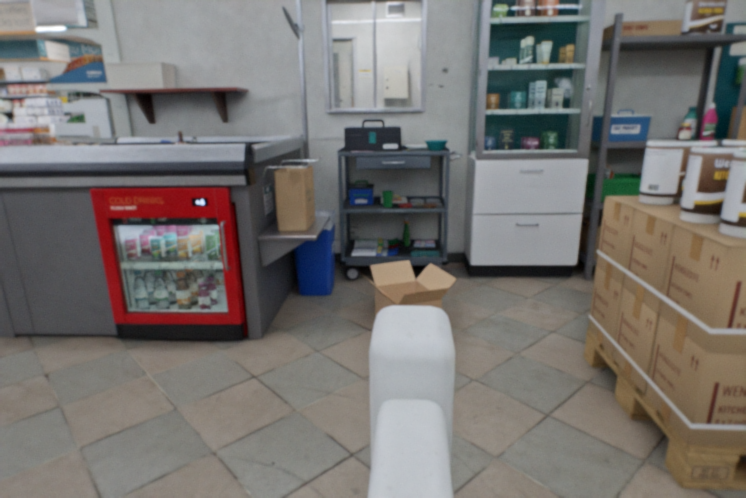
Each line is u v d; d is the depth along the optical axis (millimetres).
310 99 3273
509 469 1481
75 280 2322
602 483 1420
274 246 2319
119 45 3229
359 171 3398
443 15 3085
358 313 2669
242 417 1758
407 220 3319
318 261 2863
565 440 1608
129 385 1981
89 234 2250
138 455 1567
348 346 2288
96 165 2097
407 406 162
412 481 129
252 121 3333
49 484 1448
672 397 1442
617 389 1813
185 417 1766
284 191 2332
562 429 1665
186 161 2082
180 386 1968
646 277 1601
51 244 2273
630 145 2882
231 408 1814
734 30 3018
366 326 2503
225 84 3270
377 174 3398
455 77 3189
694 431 1351
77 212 2221
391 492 125
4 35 10950
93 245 2265
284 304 2814
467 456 1540
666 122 3209
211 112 3328
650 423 1690
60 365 2151
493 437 1629
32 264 2308
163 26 3182
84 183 2131
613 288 1855
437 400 171
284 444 1610
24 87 10863
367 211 3026
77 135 3398
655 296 1545
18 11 6651
